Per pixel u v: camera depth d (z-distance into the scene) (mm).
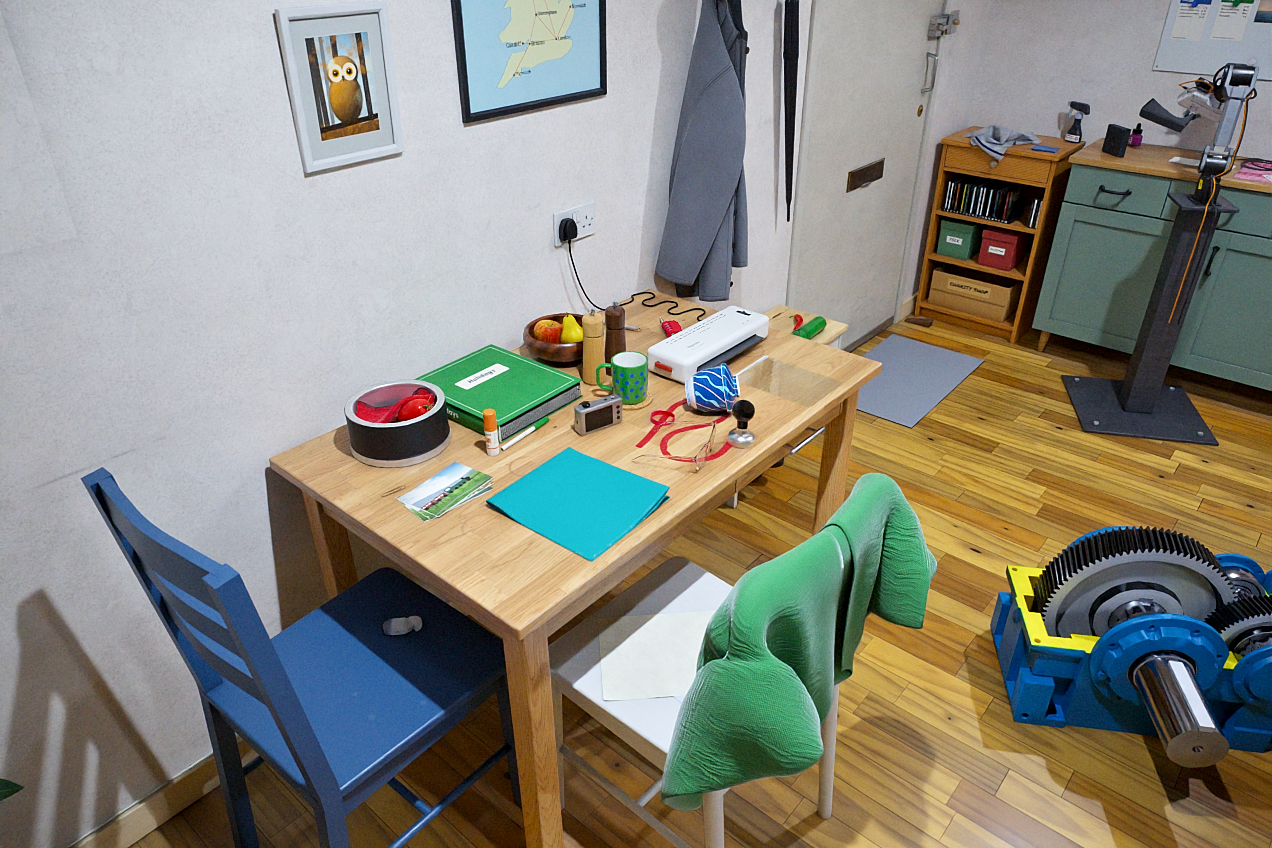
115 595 1624
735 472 1707
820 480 2270
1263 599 1938
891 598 1443
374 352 1891
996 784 1937
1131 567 2003
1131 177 3291
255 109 1526
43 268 1358
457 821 1864
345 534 1856
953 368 3689
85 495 1522
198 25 1412
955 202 3848
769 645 1235
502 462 1734
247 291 1625
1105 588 2044
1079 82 3645
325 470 1712
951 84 3722
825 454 2225
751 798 1909
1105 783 1938
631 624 1737
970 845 1811
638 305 2424
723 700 1177
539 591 1404
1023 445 3165
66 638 1580
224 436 1686
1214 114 3227
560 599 1390
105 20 1313
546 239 2177
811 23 2747
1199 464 3052
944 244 3977
